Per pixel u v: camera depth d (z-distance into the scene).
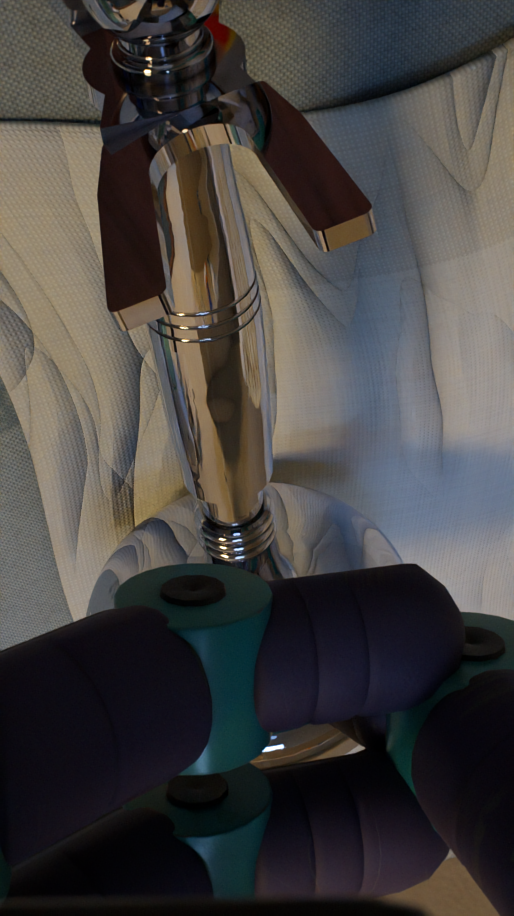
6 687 0.084
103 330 0.240
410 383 0.274
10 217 0.217
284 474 0.286
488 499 0.312
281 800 0.106
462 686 0.103
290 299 0.246
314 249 0.239
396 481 0.298
